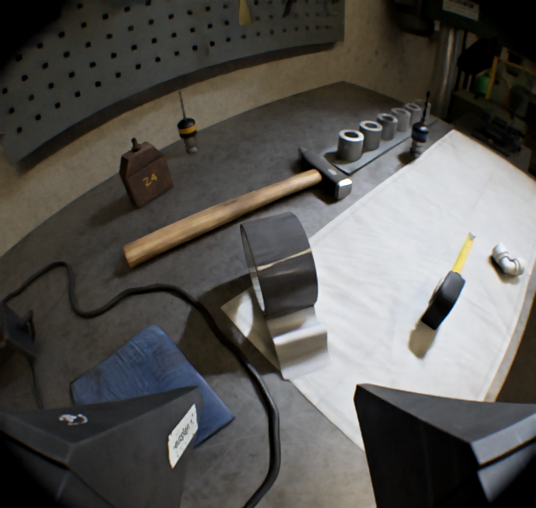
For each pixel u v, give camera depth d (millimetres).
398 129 543
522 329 262
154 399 87
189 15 384
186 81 504
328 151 494
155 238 353
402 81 1037
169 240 356
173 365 267
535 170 1714
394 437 69
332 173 414
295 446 220
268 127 574
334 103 656
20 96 271
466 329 275
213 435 229
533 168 1723
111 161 497
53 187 431
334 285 326
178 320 307
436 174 458
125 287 337
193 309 315
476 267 328
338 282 328
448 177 454
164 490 66
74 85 333
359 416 109
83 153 443
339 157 480
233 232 386
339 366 267
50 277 351
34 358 255
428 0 552
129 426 57
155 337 284
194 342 290
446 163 483
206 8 417
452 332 276
